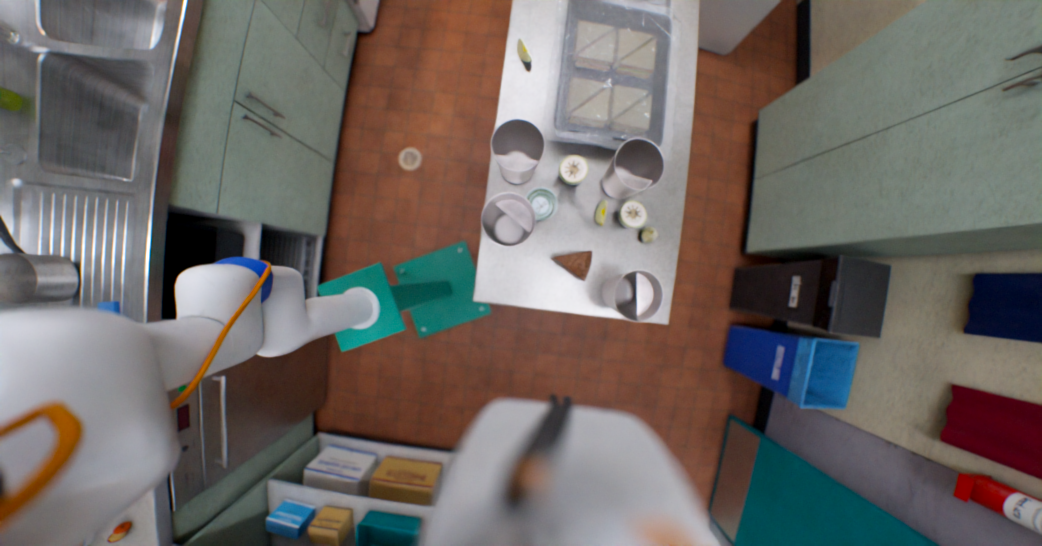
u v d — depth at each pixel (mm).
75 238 633
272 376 1142
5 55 599
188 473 779
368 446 1494
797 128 1230
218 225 1046
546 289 695
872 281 994
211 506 880
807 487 1104
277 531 992
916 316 943
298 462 1310
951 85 686
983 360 756
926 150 736
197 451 812
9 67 600
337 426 1602
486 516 62
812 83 1147
